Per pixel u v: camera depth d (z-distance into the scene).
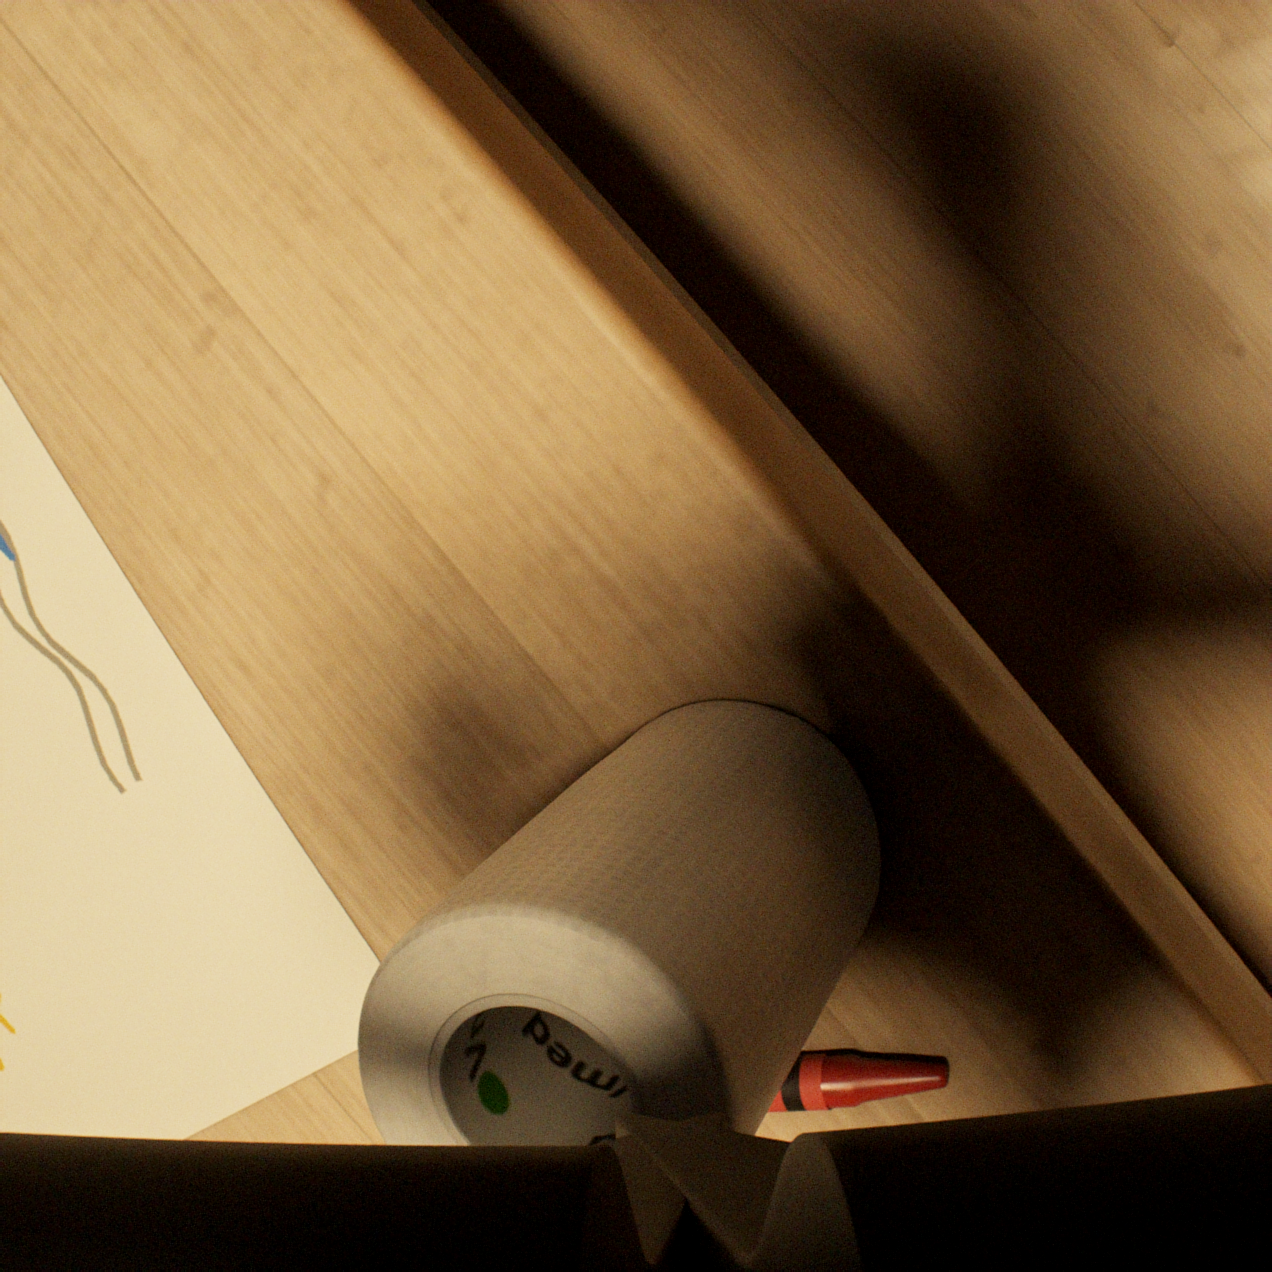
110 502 0.257
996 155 0.471
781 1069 0.177
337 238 0.230
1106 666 0.502
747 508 0.220
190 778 0.266
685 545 0.224
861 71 0.478
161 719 0.265
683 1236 0.070
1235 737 0.493
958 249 0.483
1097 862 0.222
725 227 0.507
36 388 0.257
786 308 0.508
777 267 0.505
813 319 0.505
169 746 0.266
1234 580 0.480
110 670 0.266
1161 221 0.460
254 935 0.271
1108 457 0.484
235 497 0.248
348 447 0.239
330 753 0.255
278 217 0.233
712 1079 0.158
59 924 0.287
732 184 0.502
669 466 0.222
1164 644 0.494
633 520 0.226
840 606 0.219
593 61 0.507
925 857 0.224
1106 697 0.505
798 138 0.491
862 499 0.331
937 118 0.474
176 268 0.241
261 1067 0.279
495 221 0.221
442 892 0.255
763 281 0.508
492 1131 0.175
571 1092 0.187
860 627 0.219
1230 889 0.507
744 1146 0.089
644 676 0.232
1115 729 0.507
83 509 0.260
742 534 0.221
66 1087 0.299
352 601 0.246
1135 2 0.444
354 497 0.241
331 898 0.262
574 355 0.222
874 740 0.222
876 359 0.502
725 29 0.489
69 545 0.262
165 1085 0.289
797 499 0.224
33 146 0.245
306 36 0.223
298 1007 0.272
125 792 0.272
